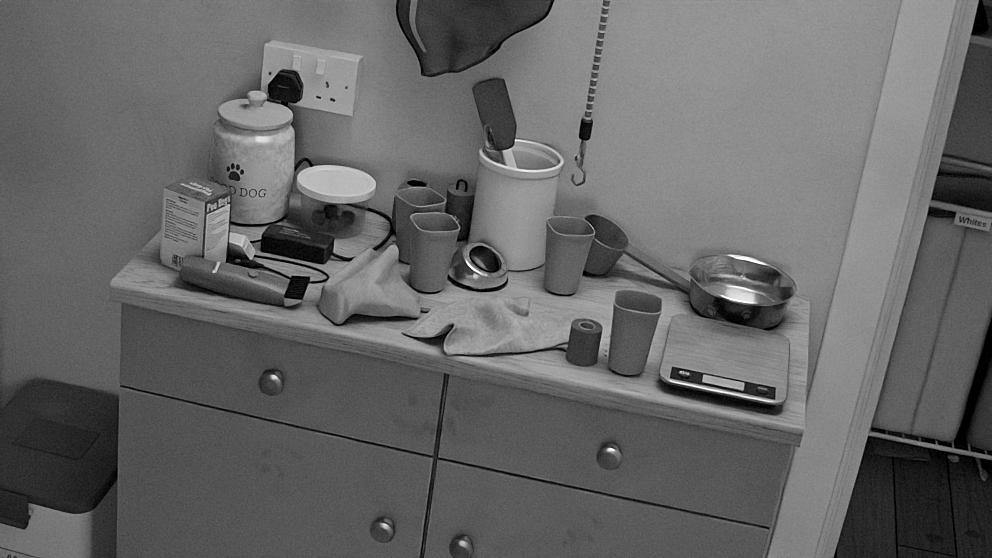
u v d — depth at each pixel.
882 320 2.415
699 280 2.377
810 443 2.505
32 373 2.769
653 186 2.404
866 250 2.360
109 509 2.545
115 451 2.565
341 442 2.224
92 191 2.599
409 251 2.327
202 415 2.253
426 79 2.408
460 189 2.422
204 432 2.264
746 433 2.069
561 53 2.350
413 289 2.271
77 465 2.513
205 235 2.186
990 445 3.606
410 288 2.233
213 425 2.256
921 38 2.217
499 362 2.109
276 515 2.297
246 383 2.217
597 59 2.284
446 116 2.425
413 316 2.182
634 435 2.129
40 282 2.690
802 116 2.315
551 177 2.321
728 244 2.417
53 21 2.490
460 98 2.409
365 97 2.439
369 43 2.402
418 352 2.117
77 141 2.567
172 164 2.549
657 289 2.375
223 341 2.197
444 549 2.262
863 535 3.398
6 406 2.639
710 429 2.103
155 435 2.284
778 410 2.087
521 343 2.131
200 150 2.530
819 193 2.356
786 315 2.351
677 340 2.188
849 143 2.317
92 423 2.631
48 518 2.452
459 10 2.302
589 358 2.124
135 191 2.582
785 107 2.315
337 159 2.489
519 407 2.146
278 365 2.195
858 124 2.303
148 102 2.514
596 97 2.366
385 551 2.284
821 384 2.461
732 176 2.373
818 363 2.449
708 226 2.412
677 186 2.397
